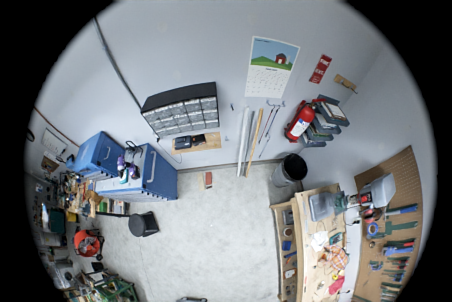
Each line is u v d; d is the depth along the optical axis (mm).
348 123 647
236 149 1429
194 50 364
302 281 664
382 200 244
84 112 356
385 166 365
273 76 553
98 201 902
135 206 1682
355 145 681
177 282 1300
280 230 1426
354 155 713
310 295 570
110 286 827
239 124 1004
